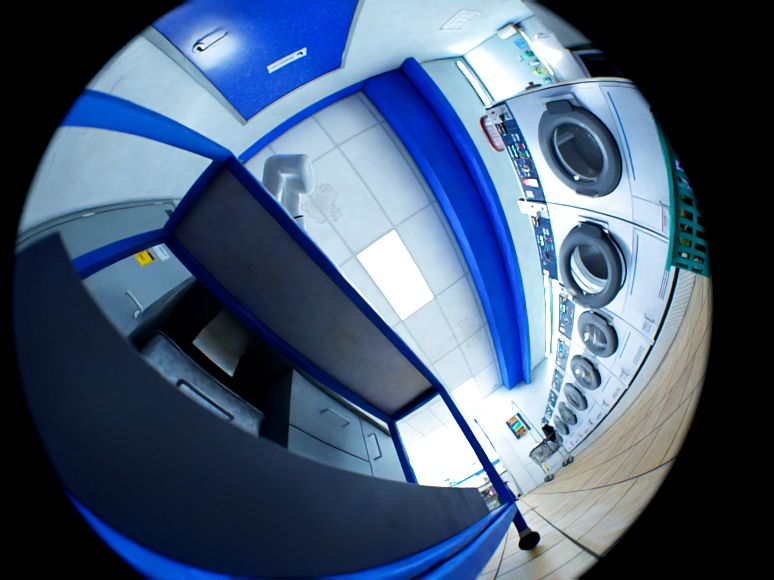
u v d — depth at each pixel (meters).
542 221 1.208
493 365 4.214
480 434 5.980
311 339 0.670
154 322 0.408
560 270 1.124
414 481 0.613
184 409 0.084
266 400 0.687
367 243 2.609
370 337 0.706
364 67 1.200
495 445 3.662
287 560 0.051
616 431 0.554
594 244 0.759
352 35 0.633
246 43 0.364
